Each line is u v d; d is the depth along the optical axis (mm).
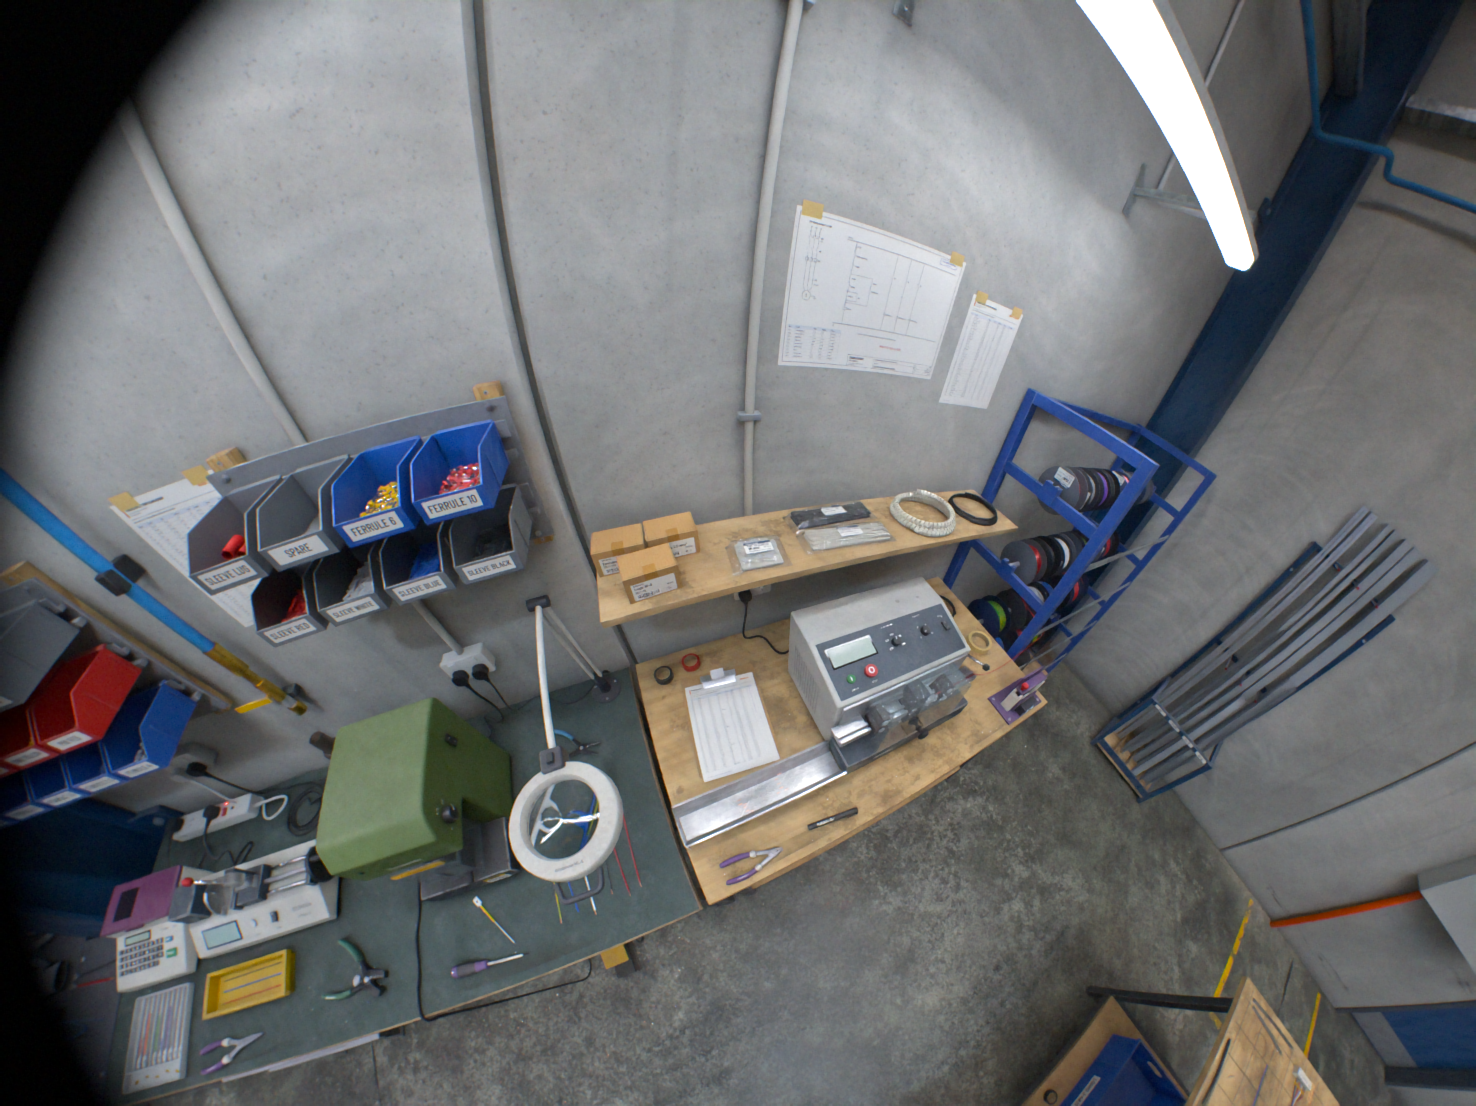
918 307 687
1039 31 274
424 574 367
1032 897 1582
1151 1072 860
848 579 1313
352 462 250
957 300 713
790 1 178
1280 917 1552
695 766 859
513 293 316
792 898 1375
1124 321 1006
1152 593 2076
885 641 940
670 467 676
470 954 410
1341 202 589
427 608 494
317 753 428
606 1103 650
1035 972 1330
